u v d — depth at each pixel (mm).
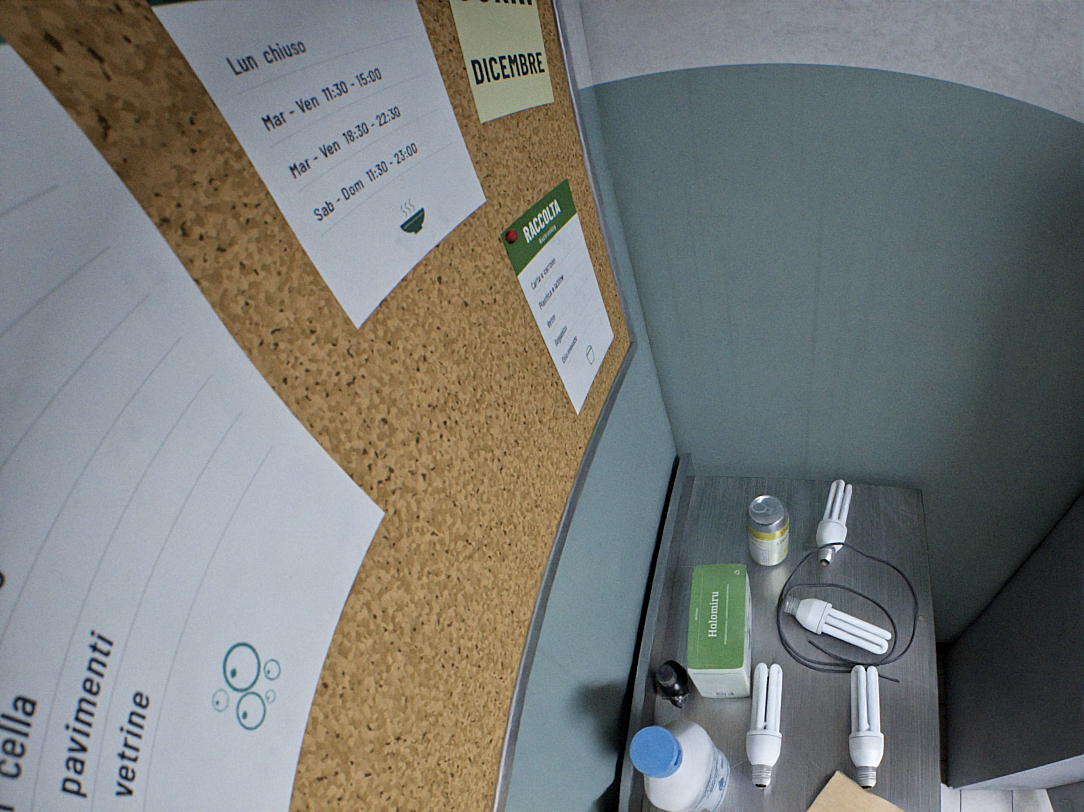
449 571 236
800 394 655
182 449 60
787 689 679
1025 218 344
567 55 139
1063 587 836
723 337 561
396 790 198
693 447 777
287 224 60
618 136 283
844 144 301
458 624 250
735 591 586
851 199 364
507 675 310
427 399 190
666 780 385
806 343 565
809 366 603
